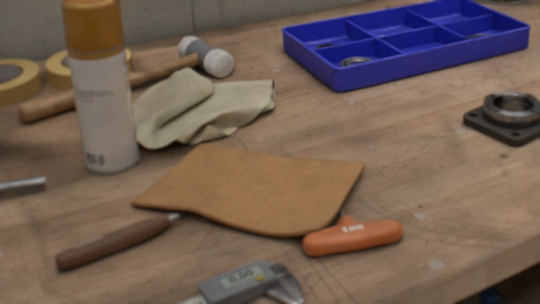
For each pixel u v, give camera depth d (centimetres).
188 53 104.8
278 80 101.2
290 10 130.7
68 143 81.8
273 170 76.0
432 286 58.5
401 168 77.1
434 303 59.3
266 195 71.1
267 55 110.8
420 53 101.3
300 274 59.4
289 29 112.2
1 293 55.1
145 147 81.4
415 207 69.5
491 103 86.2
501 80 100.6
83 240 63.2
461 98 94.8
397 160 78.8
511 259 63.6
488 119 85.1
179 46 106.8
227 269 59.9
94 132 73.5
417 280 58.5
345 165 75.6
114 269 59.2
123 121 74.7
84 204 69.2
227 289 55.2
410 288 57.5
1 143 81.1
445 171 76.3
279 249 62.8
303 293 56.9
